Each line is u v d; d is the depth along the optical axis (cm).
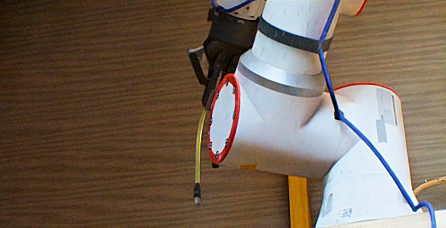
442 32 204.8
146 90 217.0
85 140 214.3
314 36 123.1
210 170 202.1
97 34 229.3
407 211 122.8
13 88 227.5
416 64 202.4
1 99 226.7
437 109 195.6
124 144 211.0
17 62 231.4
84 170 210.2
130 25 228.0
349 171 127.6
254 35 164.7
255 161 127.9
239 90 125.9
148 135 210.6
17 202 210.4
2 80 229.7
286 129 126.1
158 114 212.8
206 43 165.2
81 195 207.1
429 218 119.1
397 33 207.6
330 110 129.2
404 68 202.6
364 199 123.4
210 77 167.4
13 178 214.0
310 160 128.6
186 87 214.6
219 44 165.4
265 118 125.4
